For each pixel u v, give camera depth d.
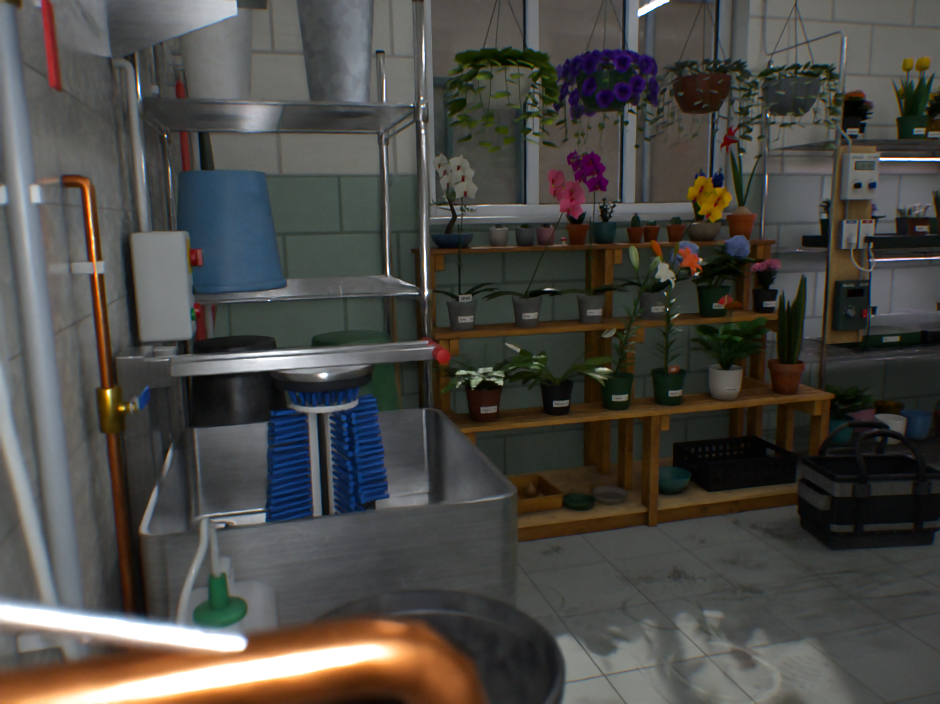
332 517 1.077
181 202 1.716
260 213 1.743
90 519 0.992
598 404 2.924
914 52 3.582
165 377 1.203
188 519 1.548
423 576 1.129
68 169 0.996
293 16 2.838
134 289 1.374
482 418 2.690
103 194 1.217
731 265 3.009
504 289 3.235
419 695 0.251
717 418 3.625
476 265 3.185
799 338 2.992
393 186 3.039
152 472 1.233
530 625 0.625
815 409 3.014
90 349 1.055
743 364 3.530
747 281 3.463
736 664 2.008
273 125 1.955
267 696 0.236
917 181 3.706
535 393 3.353
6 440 0.695
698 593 2.387
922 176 3.709
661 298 2.875
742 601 2.333
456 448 1.503
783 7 3.365
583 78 2.602
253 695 0.235
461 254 3.160
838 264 3.072
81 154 1.078
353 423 1.267
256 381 1.789
